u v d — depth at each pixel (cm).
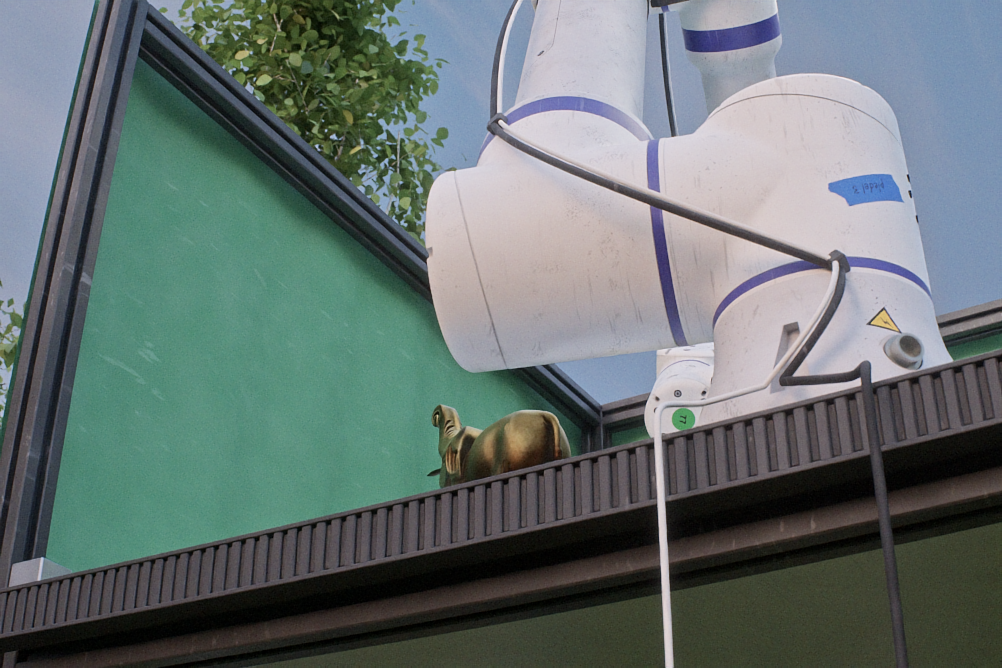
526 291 97.3
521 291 97.3
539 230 96.8
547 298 97.2
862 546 79.3
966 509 74.7
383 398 181.6
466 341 100.1
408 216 496.6
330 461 166.7
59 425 121.0
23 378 122.1
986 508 75.7
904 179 96.5
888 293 88.3
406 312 192.5
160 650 99.4
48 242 130.0
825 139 94.4
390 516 89.2
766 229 92.3
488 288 97.7
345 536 90.1
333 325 174.9
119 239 143.9
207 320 152.6
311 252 175.5
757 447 77.4
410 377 188.6
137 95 152.0
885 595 100.4
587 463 82.9
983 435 71.6
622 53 124.2
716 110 100.8
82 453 131.0
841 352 83.9
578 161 94.5
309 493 160.4
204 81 155.2
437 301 98.8
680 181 95.4
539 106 108.9
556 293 97.0
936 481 75.1
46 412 120.0
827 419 76.0
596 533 82.8
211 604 94.7
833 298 83.8
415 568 88.0
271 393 160.8
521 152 103.2
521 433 100.8
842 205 91.4
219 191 161.1
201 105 158.9
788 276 89.6
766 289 90.2
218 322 153.9
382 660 113.5
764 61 151.7
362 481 172.5
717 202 94.2
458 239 98.1
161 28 150.8
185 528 139.9
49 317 124.2
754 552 79.8
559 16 129.3
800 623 105.7
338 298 177.7
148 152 152.1
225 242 159.1
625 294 96.3
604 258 95.7
